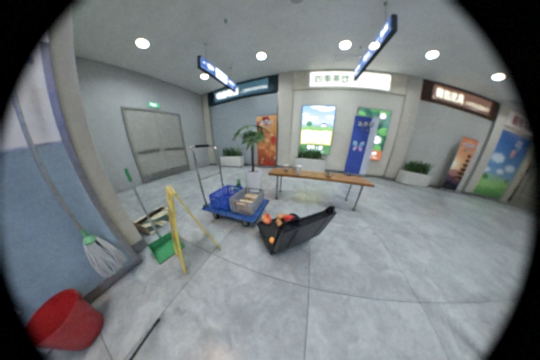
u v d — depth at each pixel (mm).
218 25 1221
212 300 524
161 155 3162
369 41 1238
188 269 686
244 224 1120
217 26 1238
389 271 588
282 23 1247
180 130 3613
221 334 381
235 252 855
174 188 2299
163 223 1120
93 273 364
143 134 2486
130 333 285
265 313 479
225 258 799
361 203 1578
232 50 1906
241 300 538
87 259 346
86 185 352
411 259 621
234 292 577
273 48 1895
